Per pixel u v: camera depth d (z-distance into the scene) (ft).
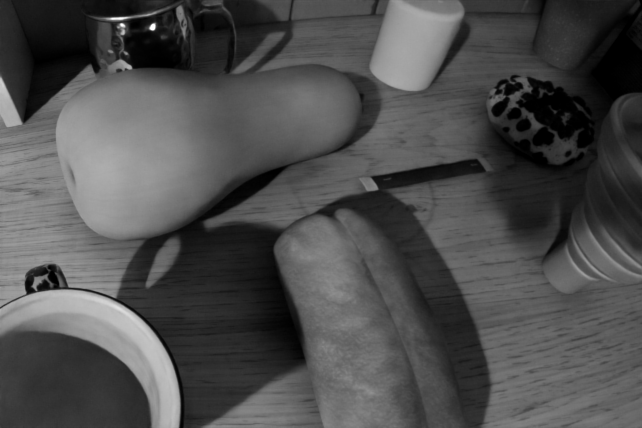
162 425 0.346
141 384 0.514
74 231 0.836
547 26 0.417
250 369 0.539
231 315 0.600
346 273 0.412
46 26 1.164
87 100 0.583
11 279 0.832
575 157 0.334
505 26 0.570
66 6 1.086
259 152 0.561
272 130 0.549
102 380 0.611
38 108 1.144
